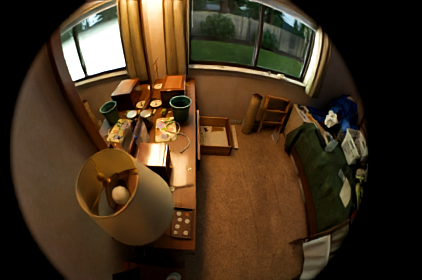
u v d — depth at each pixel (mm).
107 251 585
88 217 505
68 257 278
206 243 1306
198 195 1637
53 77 277
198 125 1212
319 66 1070
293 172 1750
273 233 1294
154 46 1332
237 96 1882
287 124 2019
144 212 333
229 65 1595
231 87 1774
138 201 310
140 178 330
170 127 1136
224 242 1301
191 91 1445
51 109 308
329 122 1239
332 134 1308
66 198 385
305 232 1205
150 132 1114
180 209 772
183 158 973
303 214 1364
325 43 718
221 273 1082
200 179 1756
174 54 1284
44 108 271
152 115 1185
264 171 1789
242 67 1592
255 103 1690
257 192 1624
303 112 1651
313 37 886
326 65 976
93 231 516
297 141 1629
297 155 1641
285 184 1654
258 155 1941
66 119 399
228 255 1207
